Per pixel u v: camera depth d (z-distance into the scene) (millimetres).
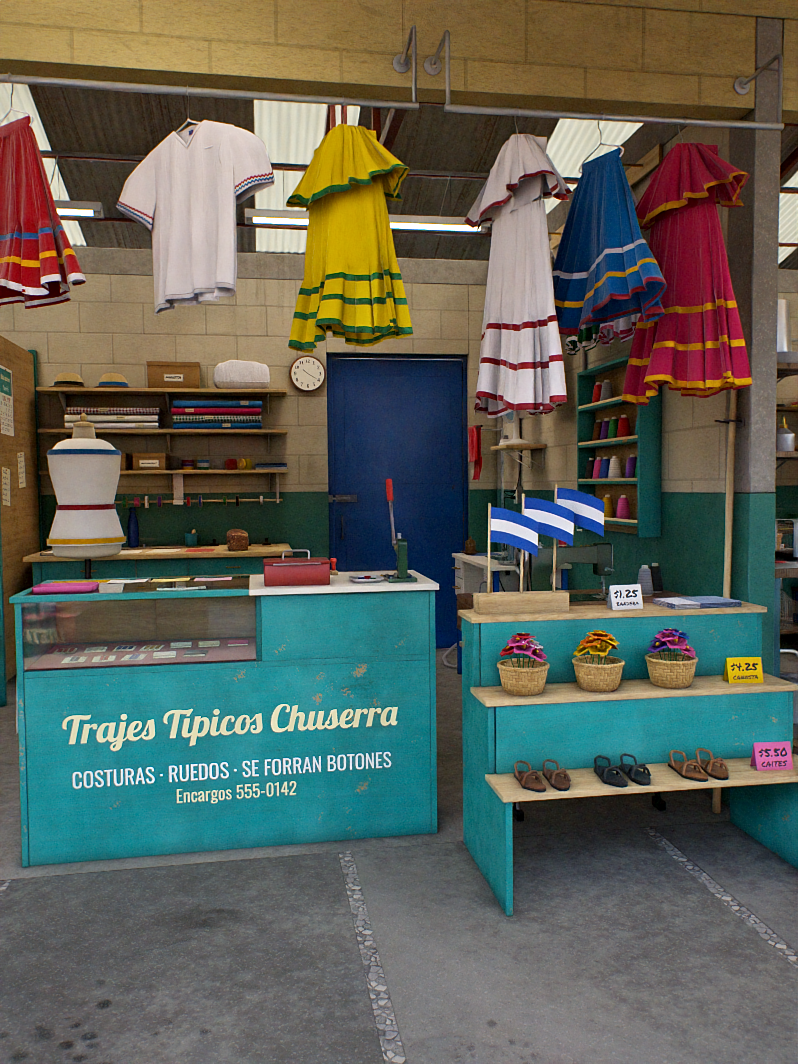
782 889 2553
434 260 6017
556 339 2439
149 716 2802
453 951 2230
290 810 2892
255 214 4206
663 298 2714
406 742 2947
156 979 2123
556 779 2470
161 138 7240
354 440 6047
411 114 7126
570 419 4709
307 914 2429
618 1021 1939
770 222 2982
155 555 5125
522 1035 1893
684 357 2673
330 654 2889
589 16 2842
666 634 2694
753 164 2965
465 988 2068
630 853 2803
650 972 2129
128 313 5701
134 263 5692
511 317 2625
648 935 2300
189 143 2430
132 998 2046
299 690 2878
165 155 2493
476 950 2234
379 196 2448
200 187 2420
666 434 3616
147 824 2818
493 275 2678
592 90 2856
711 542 3276
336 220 2511
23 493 5268
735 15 2924
